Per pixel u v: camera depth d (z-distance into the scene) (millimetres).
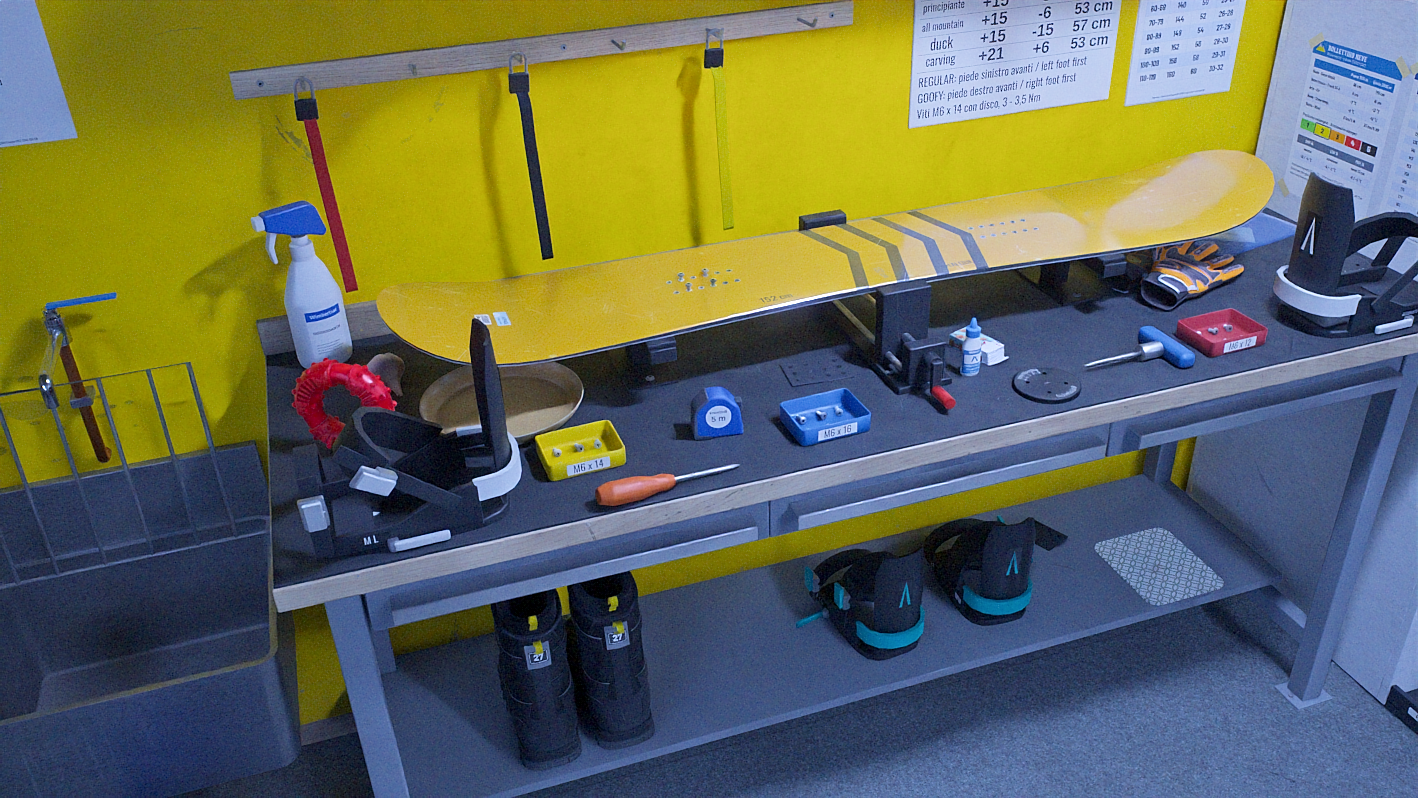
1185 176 2141
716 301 1807
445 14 1815
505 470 1519
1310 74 2250
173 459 1941
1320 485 2431
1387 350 1889
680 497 1583
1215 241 2216
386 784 1723
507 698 2100
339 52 1793
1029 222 2026
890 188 2214
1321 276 1850
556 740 2032
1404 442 2208
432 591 1572
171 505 2037
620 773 2309
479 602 1577
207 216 1846
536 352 1698
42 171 1741
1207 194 2075
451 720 2173
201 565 2093
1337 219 1799
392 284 1994
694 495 1589
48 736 1716
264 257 1904
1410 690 2390
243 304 1930
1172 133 2360
